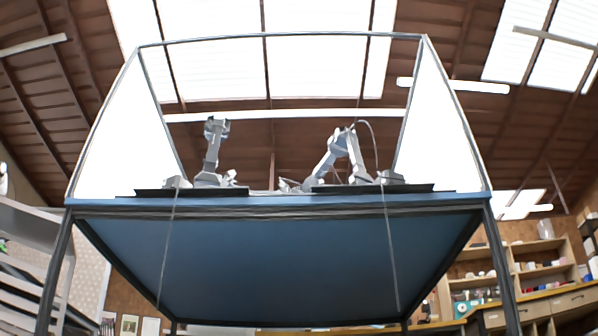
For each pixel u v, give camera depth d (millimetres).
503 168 4464
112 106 1470
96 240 1243
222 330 2265
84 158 1216
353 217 1091
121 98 1556
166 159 2178
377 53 3216
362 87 3354
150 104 1912
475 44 3039
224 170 4438
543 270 2897
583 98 3397
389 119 3822
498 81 3352
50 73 3103
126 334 4988
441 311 2909
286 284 1582
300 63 3309
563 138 3994
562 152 4168
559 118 3680
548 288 2773
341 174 4488
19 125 3633
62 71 3016
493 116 3710
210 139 1417
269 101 3480
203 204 1090
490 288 2871
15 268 1521
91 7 2610
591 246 3145
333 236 1245
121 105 1559
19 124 3629
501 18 2817
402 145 2243
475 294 2902
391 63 3228
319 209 1090
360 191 1123
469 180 1274
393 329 2309
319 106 3657
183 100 3507
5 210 1182
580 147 4079
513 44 3025
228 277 1525
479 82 3354
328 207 1090
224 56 3223
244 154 4185
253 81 3462
